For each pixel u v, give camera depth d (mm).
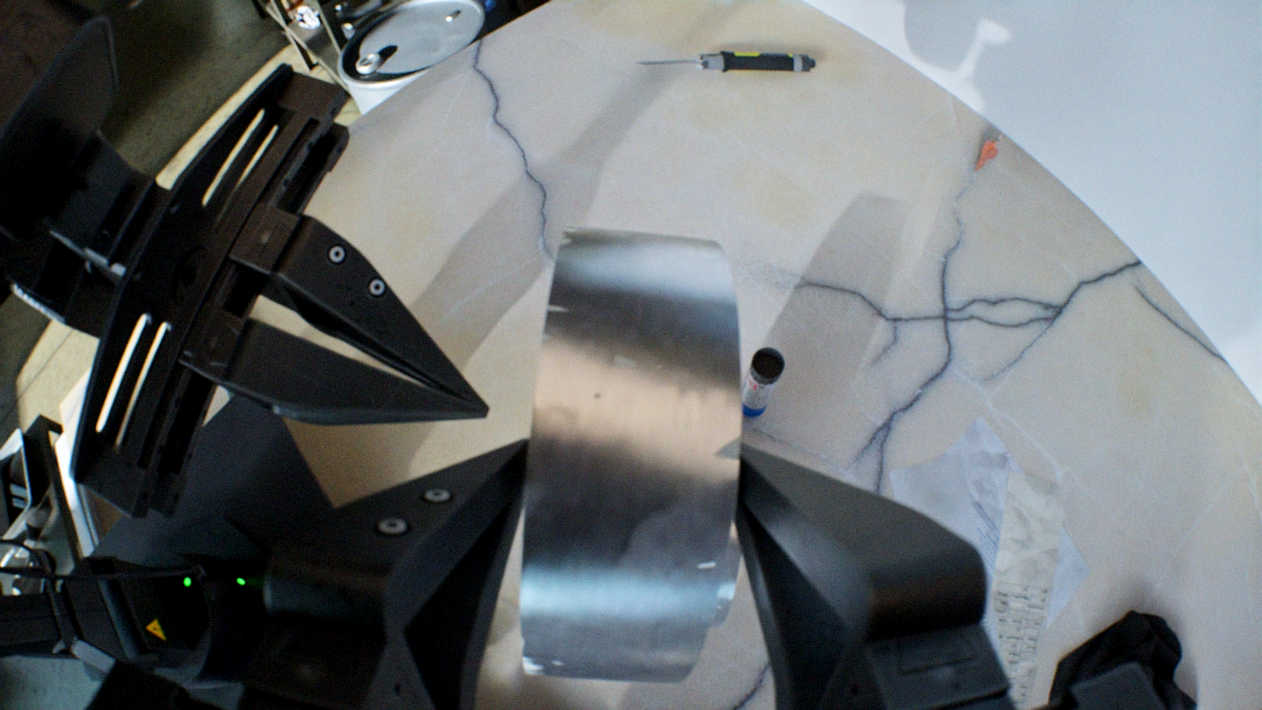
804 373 549
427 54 1212
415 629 101
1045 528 467
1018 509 478
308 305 184
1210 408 492
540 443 119
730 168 650
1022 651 422
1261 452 458
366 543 76
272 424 528
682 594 122
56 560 1036
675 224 622
